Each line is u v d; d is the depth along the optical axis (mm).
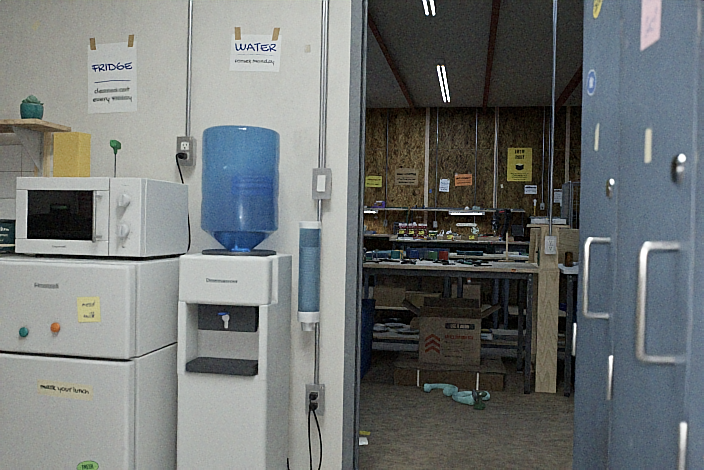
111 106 2566
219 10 2480
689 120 589
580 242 1166
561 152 11181
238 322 2123
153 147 2537
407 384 4244
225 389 2086
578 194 11137
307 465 2437
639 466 728
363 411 3631
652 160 709
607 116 953
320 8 2408
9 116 2654
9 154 2648
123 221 2068
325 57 2377
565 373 4029
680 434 574
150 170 2540
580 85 9533
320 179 2366
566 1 6023
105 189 2078
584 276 925
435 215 11562
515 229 9450
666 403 637
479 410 3694
